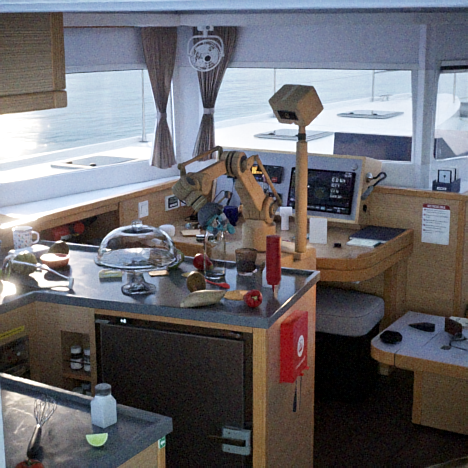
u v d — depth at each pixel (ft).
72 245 12.981
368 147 18.164
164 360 10.239
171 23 15.330
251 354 9.862
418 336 14.430
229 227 10.920
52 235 14.717
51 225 13.948
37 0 3.692
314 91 12.183
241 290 10.853
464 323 14.891
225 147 17.263
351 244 14.989
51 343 10.801
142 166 17.079
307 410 11.627
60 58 5.923
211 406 10.142
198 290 10.607
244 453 9.996
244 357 9.910
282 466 10.751
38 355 10.902
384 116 27.474
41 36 5.763
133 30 16.431
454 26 16.129
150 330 10.221
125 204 15.537
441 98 33.171
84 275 11.557
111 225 15.501
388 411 14.720
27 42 5.663
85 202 14.703
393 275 15.473
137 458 6.991
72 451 6.802
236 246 13.361
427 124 16.137
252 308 10.194
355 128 25.535
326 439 13.740
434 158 16.428
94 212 14.810
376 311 15.027
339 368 14.917
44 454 6.756
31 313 10.715
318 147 22.091
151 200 16.183
